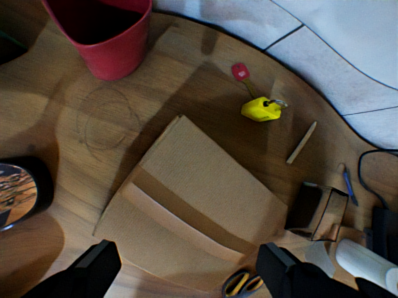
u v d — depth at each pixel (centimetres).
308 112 27.2
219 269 17.4
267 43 24.5
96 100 19.7
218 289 23.2
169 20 21.8
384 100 22.4
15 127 16.6
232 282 23.8
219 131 23.3
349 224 32.3
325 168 28.4
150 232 15.8
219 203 17.5
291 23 16.8
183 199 16.6
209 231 17.0
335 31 15.2
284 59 26.6
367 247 33.1
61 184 18.1
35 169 15.2
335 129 29.6
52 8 10.0
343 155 30.7
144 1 12.9
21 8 17.2
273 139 25.2
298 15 15.1
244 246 18.1
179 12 22.9
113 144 20.3
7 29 16.8
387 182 36.1
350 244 28.1
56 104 18.0
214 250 17.2
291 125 26.1
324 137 28.3
